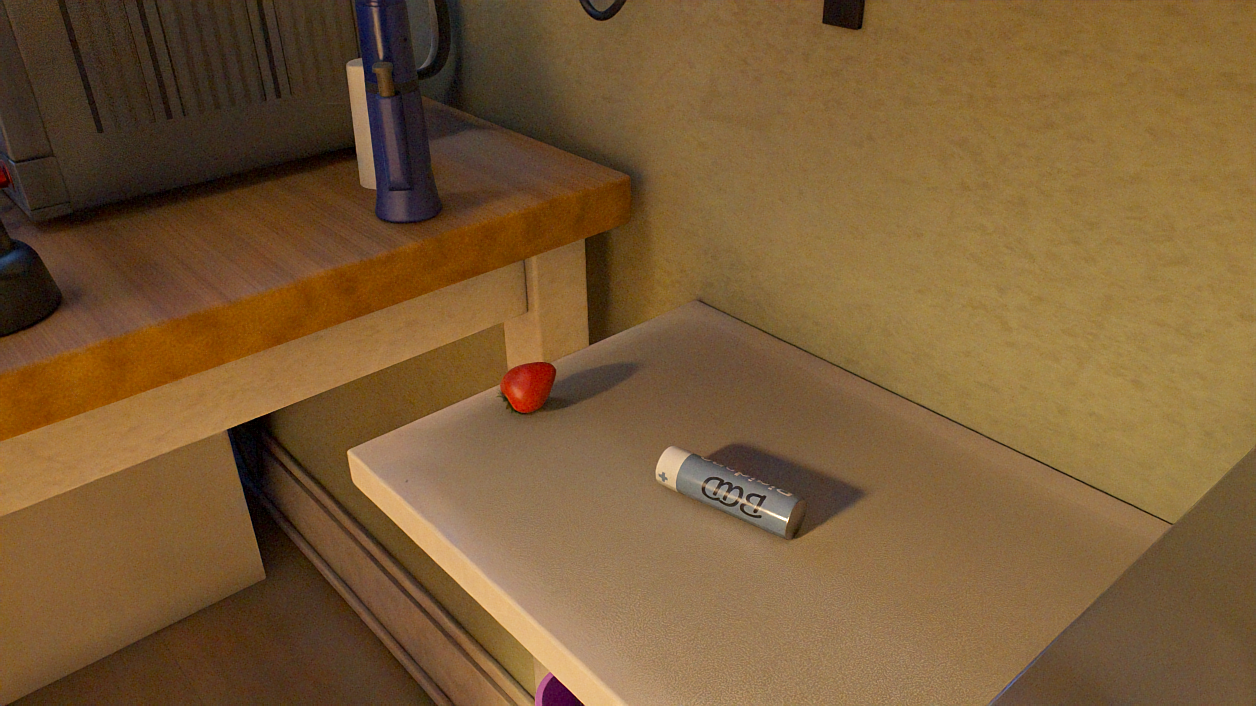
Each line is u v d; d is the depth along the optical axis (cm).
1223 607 26.7
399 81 48.2
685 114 54.3
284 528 144.1
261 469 140.5
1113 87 36.7
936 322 46.3
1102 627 26.1
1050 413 43.4
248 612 131.2
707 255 57.0
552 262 58.3
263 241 49.5
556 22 60.1
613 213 57.3
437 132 64.6
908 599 37.1
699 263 57.7
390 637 124.6
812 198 49.5
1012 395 44.6
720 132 52.8
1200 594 27.1
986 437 46.2
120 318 42.5
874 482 43.2
